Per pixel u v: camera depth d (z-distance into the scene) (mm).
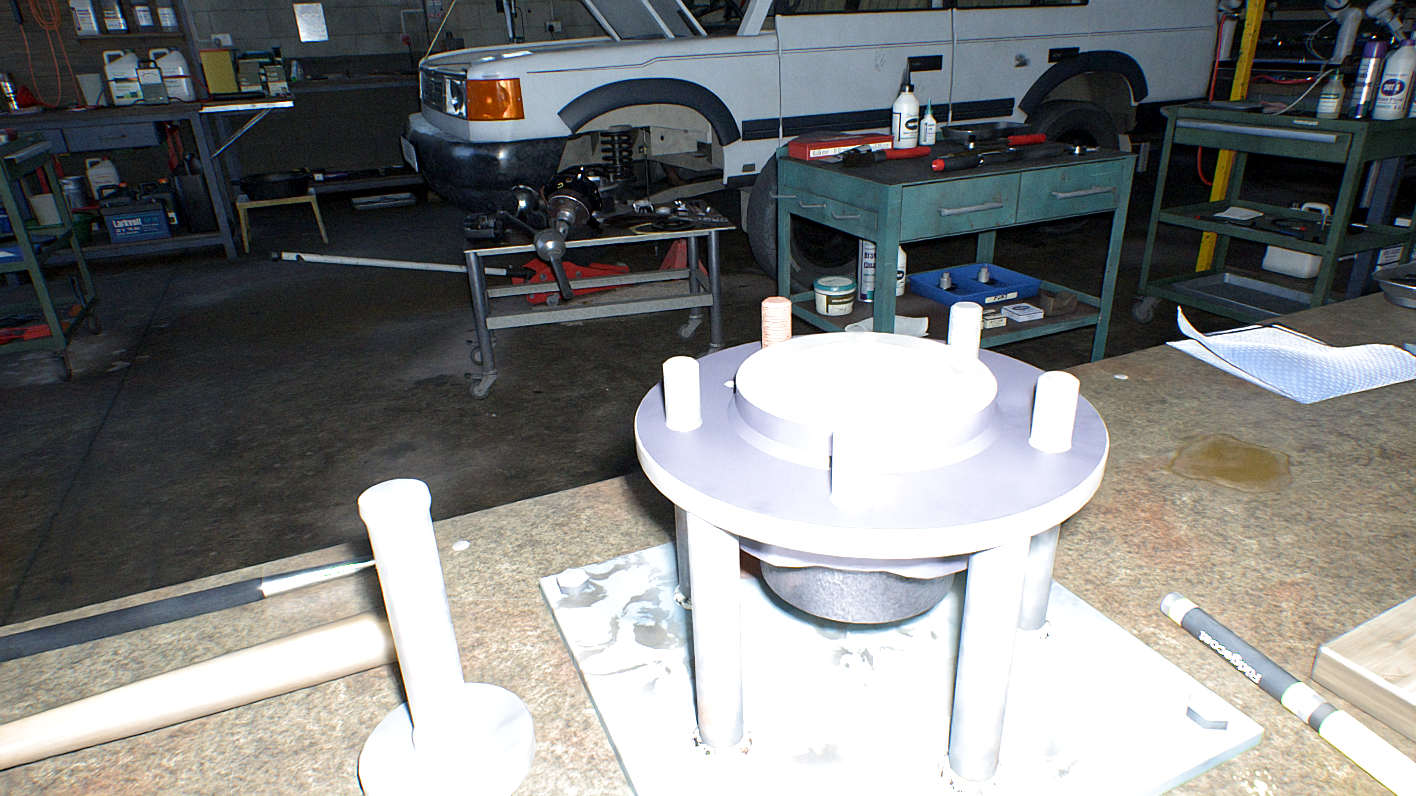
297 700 440
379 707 433
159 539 2244
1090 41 4447
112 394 3188
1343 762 381
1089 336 3392
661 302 3026
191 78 5000
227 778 394
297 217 6200
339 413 2954
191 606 499
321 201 6767
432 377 3232
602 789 382
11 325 3497
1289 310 3140
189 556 2165
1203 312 3609
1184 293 3336
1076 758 376
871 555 304
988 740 351
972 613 331
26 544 2244
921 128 2357
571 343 3525
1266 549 531
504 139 3422
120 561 2155
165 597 525
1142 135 5299
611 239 2828
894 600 381
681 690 423
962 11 4097
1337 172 6428
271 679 426
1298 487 598
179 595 503
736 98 3746
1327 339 856
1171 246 4613
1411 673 399
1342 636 424
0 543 2252
